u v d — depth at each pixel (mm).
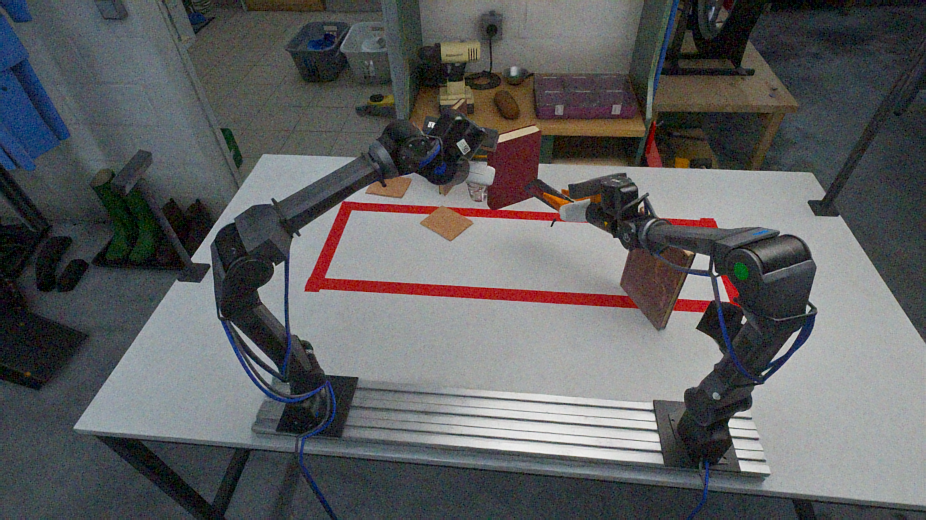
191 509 1349
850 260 1266
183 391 1053
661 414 937
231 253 648
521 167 1381
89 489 1736
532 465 923
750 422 928
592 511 1638
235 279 649
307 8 5001
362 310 1195
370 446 950
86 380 2045
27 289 2415
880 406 987
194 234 2506
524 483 1706
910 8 4598
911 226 2554
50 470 1787
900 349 1078
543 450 901
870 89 3564
